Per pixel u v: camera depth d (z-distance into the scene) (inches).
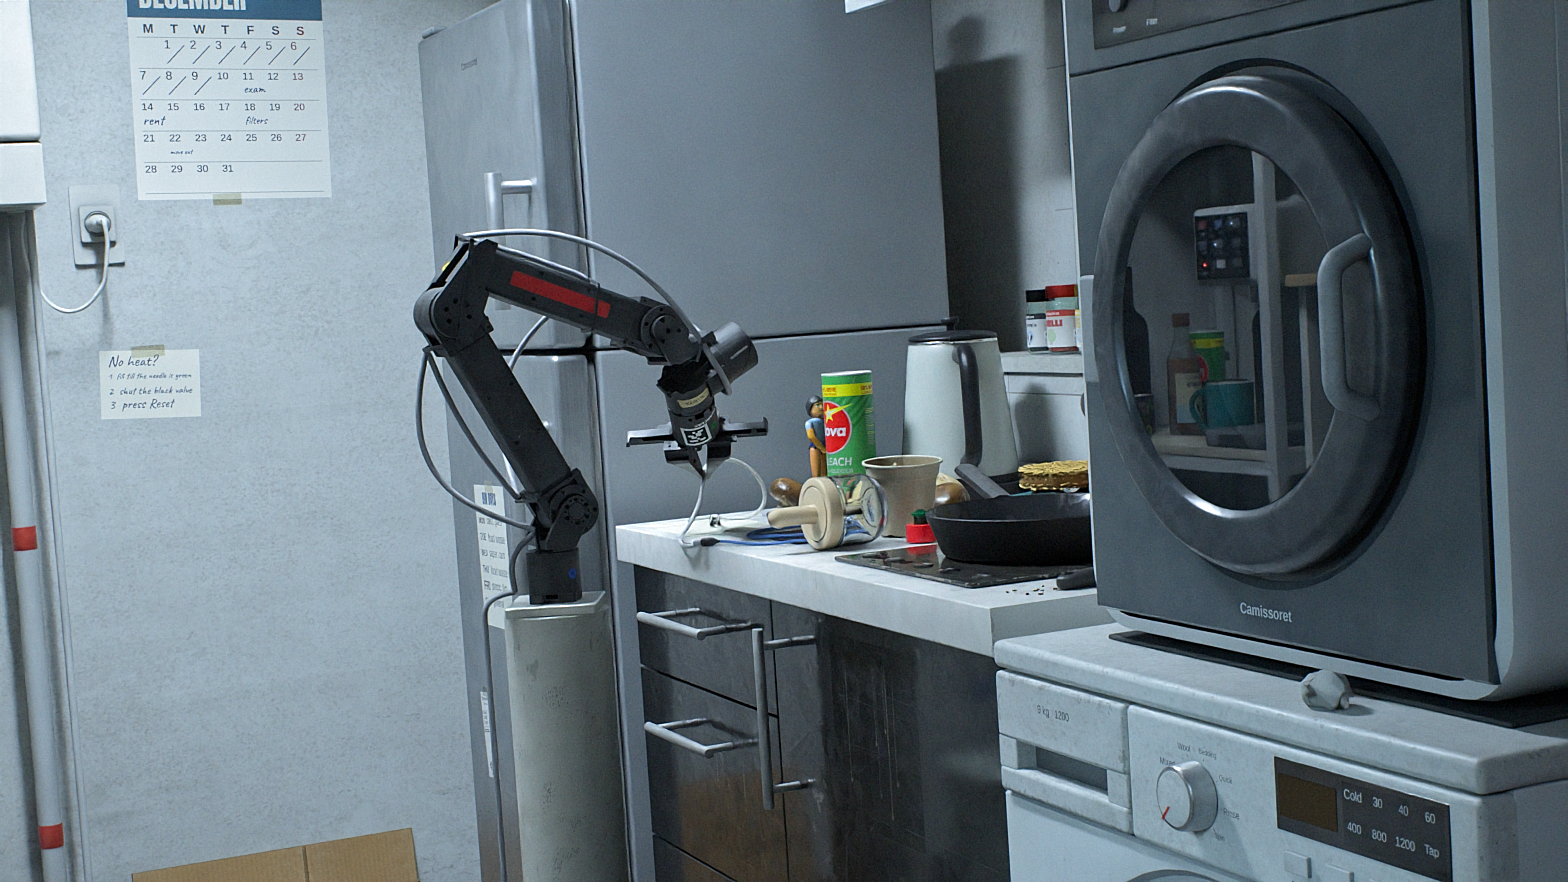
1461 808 52.46
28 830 128.91
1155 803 64.79
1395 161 56.11
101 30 128.91
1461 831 52.54
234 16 132.07
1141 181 64.66
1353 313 56.37
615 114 111.83
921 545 93.95
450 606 139.17
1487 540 54.37
